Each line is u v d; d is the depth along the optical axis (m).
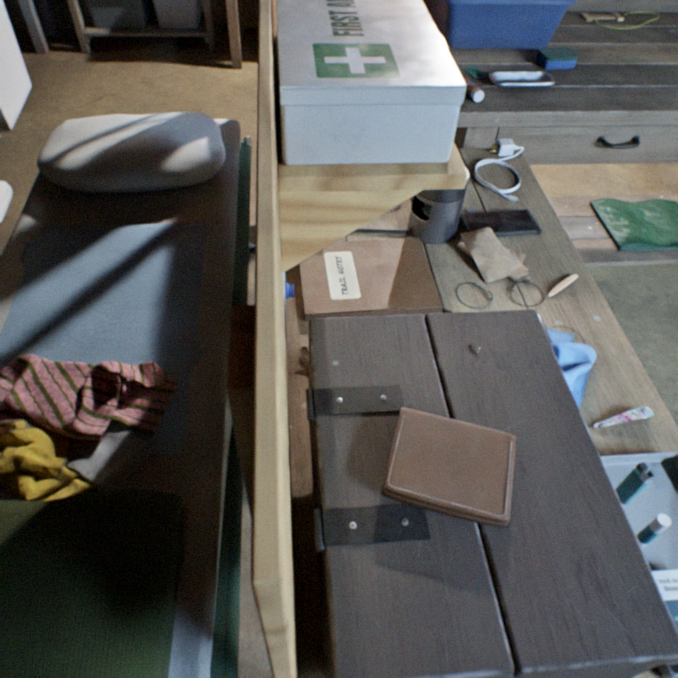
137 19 3.357
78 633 0.790
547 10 1.559
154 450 1.105
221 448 1.099
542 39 1.629
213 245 1.518
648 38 1.738
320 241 0.612
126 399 1.177
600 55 1.638
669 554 0.725
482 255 1.085
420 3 0.649
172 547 0.902
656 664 0.434
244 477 0.347
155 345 1.283
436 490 0.486
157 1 3.291
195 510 1.021
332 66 0.529
